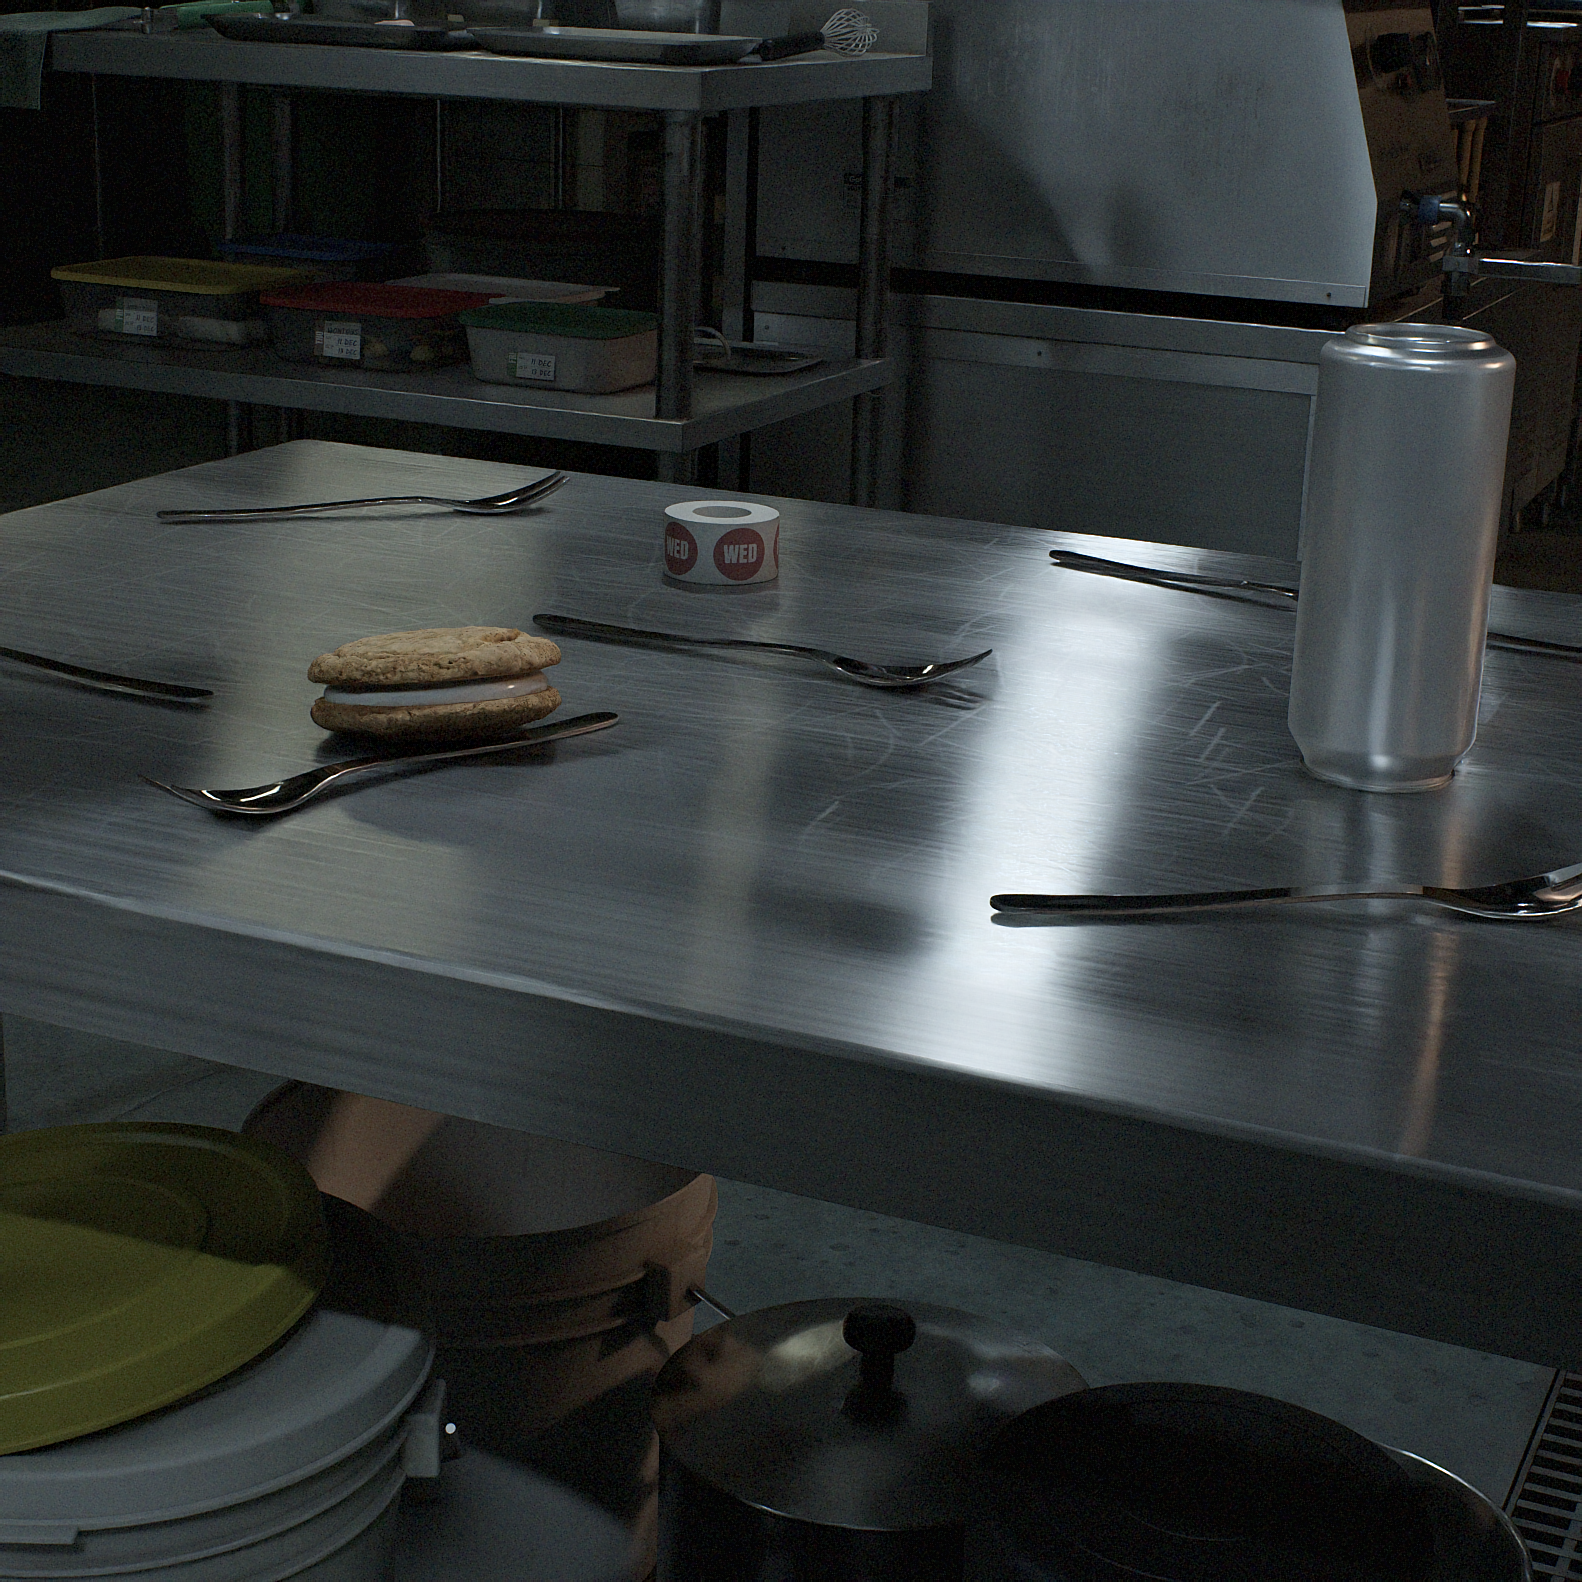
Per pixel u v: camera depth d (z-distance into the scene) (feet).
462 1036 2.573
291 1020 2.652
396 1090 2.621
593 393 9.770
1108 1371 6.536
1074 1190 2.347
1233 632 3.908
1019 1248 7.135
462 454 12.699
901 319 11.009
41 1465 3.294
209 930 2.666
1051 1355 4.391
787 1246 7.100
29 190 22.903
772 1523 3.968
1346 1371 6.576
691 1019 2.467
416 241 23.824
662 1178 4.874
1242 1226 2.291
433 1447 3.697
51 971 2.763
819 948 2.635
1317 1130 2.268
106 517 4.385
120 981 2.729
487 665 3.110
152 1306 3.502
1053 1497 3.187
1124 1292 6.922
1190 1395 3.422
